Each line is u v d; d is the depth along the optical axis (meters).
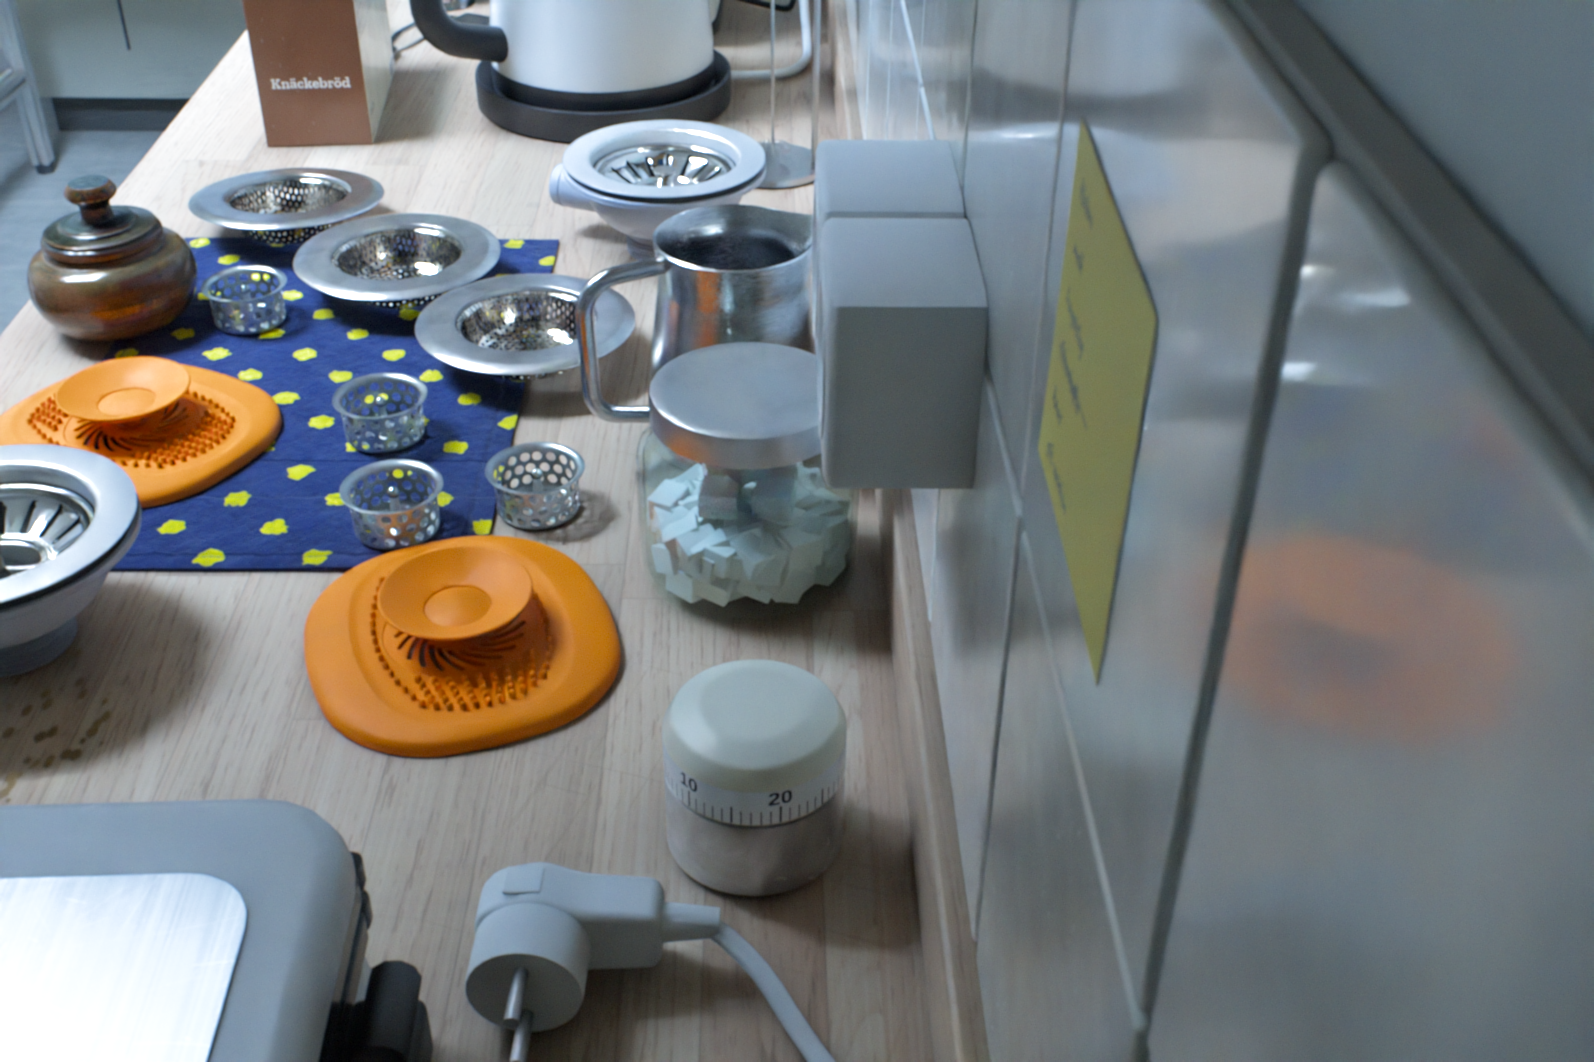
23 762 0.620
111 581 0.714
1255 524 0.209
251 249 0.983
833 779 0.556
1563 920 0.129
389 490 0.732
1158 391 0.258
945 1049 0.481
